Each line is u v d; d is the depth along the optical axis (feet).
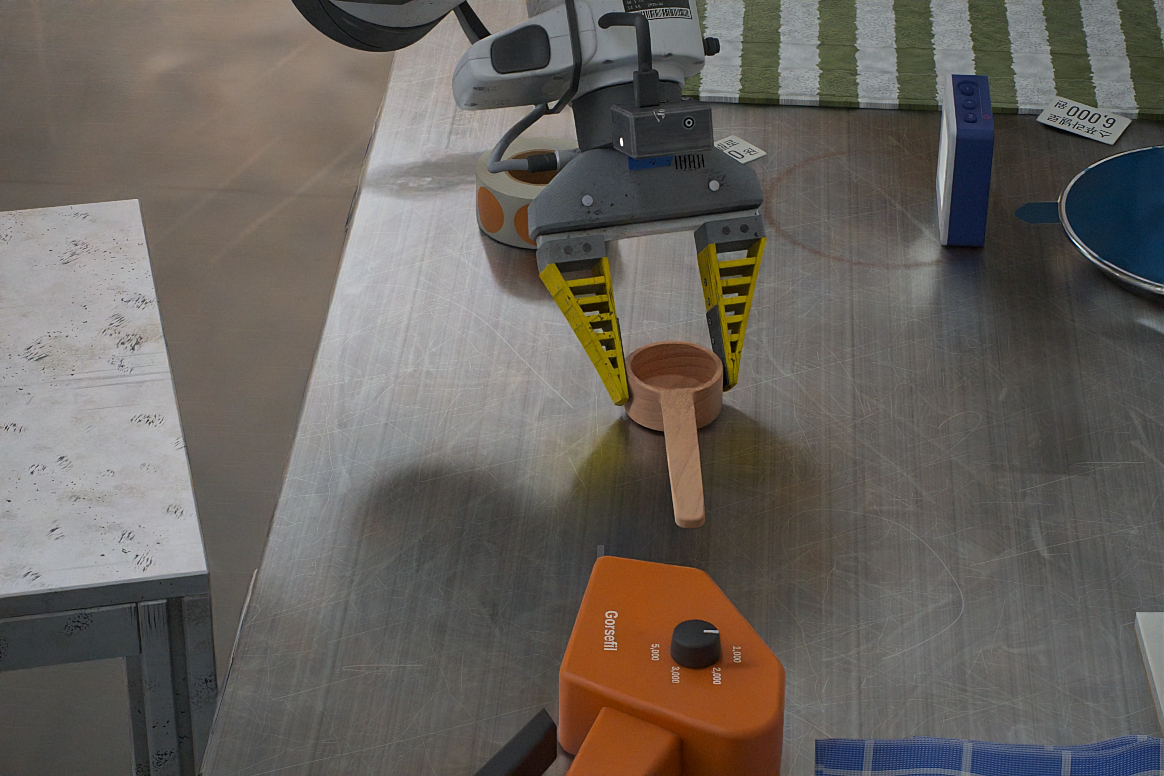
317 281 10.842
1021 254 5.513
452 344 5.232
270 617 4.564
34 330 6.015
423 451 4.949
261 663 4.468
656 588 4.389
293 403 10.159
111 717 8.736
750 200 5.064
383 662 4.473
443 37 6.254
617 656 4.252
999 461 4.939
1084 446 4.979
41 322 6.042
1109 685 4.442
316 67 12.289
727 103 6.012
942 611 4.592
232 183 11.454
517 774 4.112
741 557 4.706
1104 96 6.023
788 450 4.961
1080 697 4.417
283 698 4.399
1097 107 5.981
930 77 6.087
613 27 4.981
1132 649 4.516
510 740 4.152
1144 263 5.344
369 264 5.462
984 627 4.559
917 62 6.144
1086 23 6.305
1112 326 5.302
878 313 5.333
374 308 5.332
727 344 5.033
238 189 11.415
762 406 5.073
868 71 6.108
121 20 12.644
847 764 4.266
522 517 4.793
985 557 4.712
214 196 11.367
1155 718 4.378
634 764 4.093
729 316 5.040
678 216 5.070
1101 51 6.194
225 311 10.661
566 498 4.838
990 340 5.259
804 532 4.764
